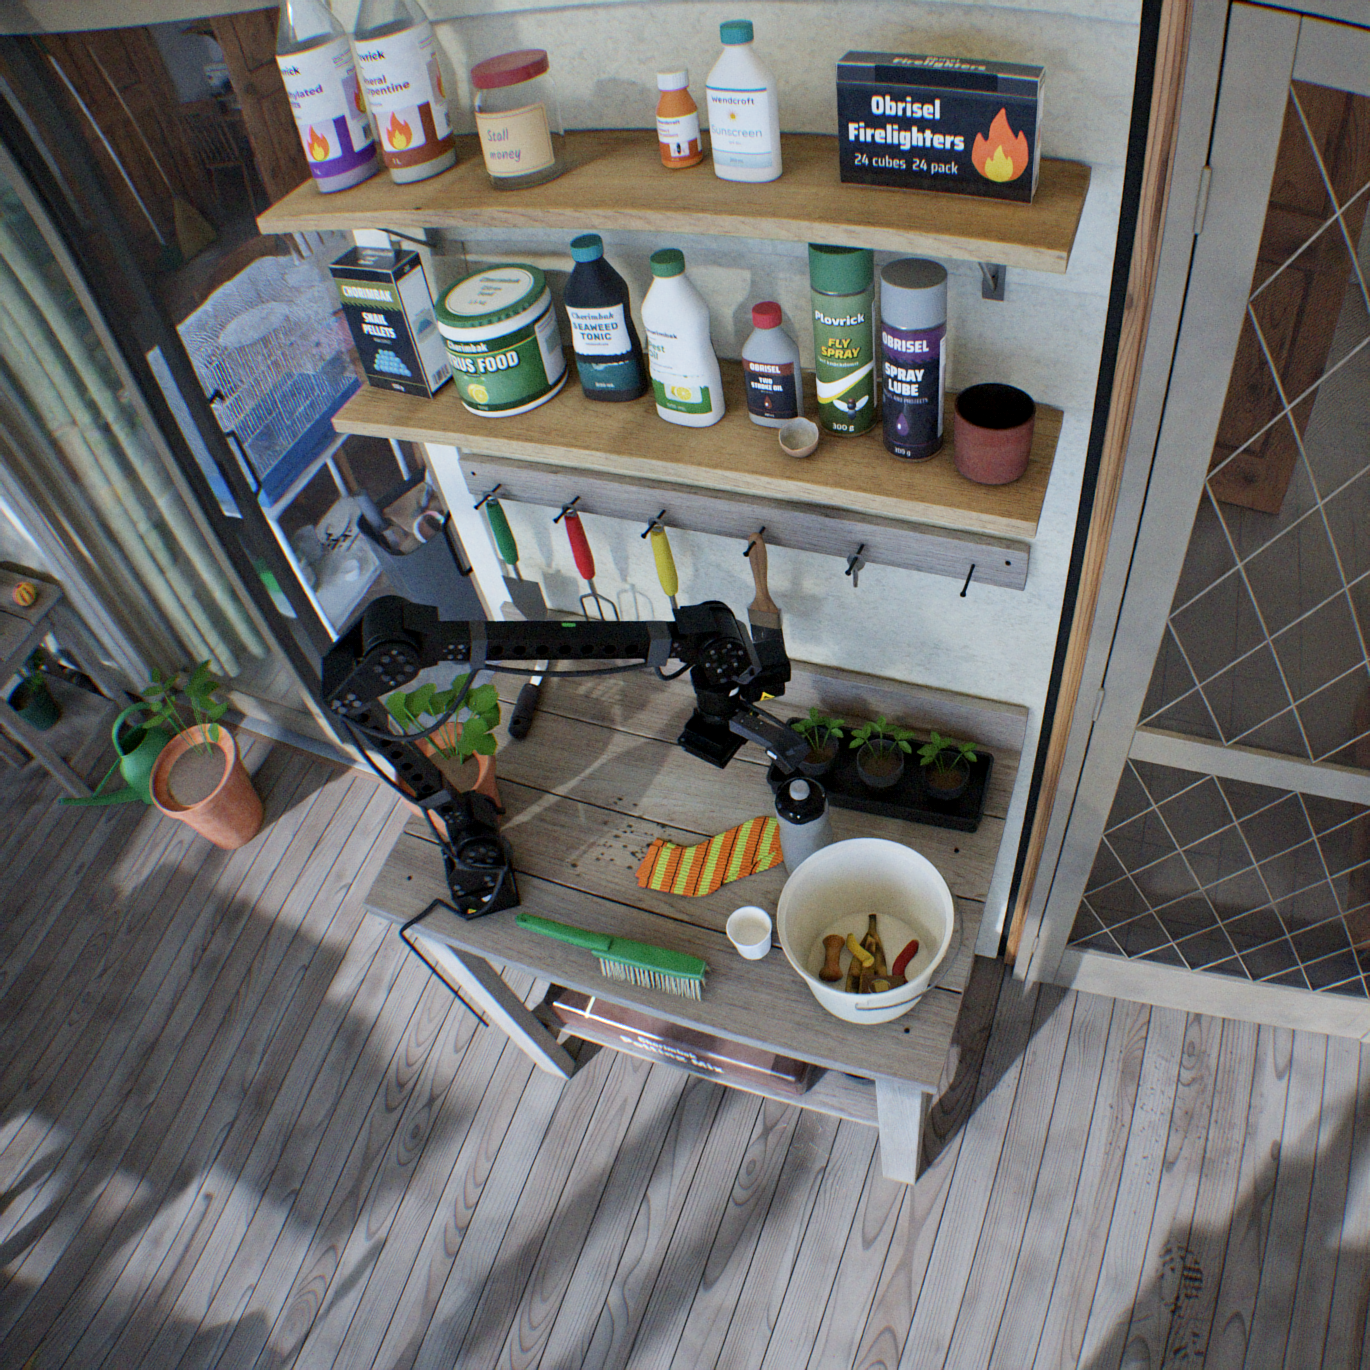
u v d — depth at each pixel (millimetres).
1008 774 1576
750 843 1493
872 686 1577
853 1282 1813
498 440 1117
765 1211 1914
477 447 1136
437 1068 2095
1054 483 1218
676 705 1671
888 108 795
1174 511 1156
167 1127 1919
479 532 1583
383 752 1138
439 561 1809
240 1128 1943
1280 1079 2062
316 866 2434
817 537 1364
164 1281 1685
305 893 2379
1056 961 2133
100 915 2286
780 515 1351
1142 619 1303
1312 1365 1624
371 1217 1842
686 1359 1693
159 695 2795
